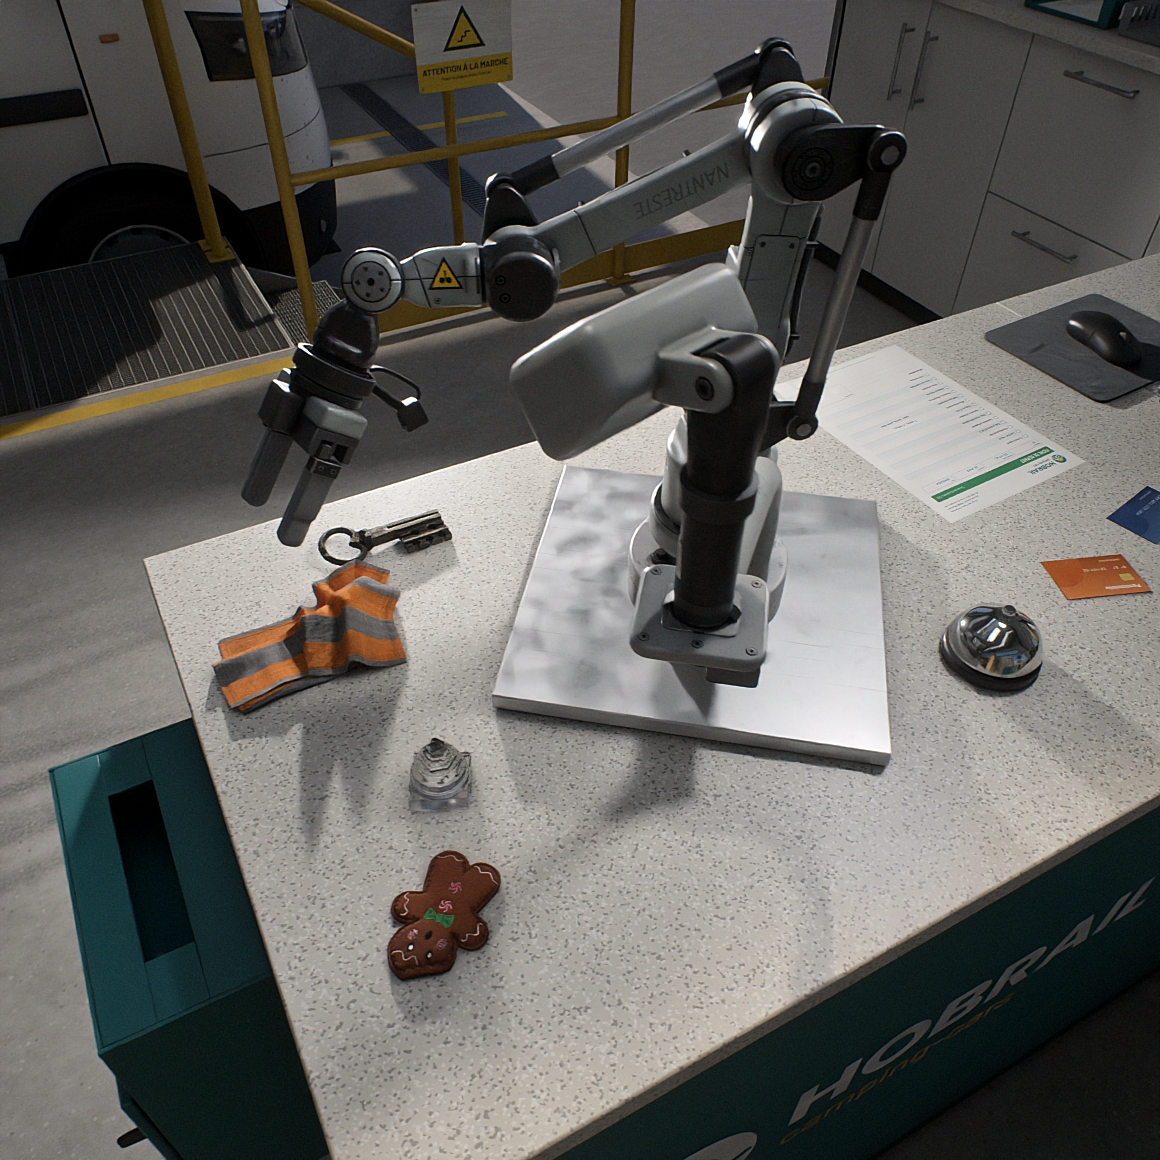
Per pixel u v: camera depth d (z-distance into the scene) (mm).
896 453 1109
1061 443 1127
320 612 875
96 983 738
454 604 932
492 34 2669
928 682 865
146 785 944
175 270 3426
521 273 659
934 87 2774
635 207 671
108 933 767
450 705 843
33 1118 1456
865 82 2991
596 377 376
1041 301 1372
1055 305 1364
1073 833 756
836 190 628
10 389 2882
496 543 996
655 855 740
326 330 667
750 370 371
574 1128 604
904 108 2891
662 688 835
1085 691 859
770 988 667
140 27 3311
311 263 4218
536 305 677
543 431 418
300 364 669
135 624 2189
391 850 742
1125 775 795
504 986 667
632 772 794
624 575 937
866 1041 889
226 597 938
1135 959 1378
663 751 809
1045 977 1125
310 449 668
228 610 925
